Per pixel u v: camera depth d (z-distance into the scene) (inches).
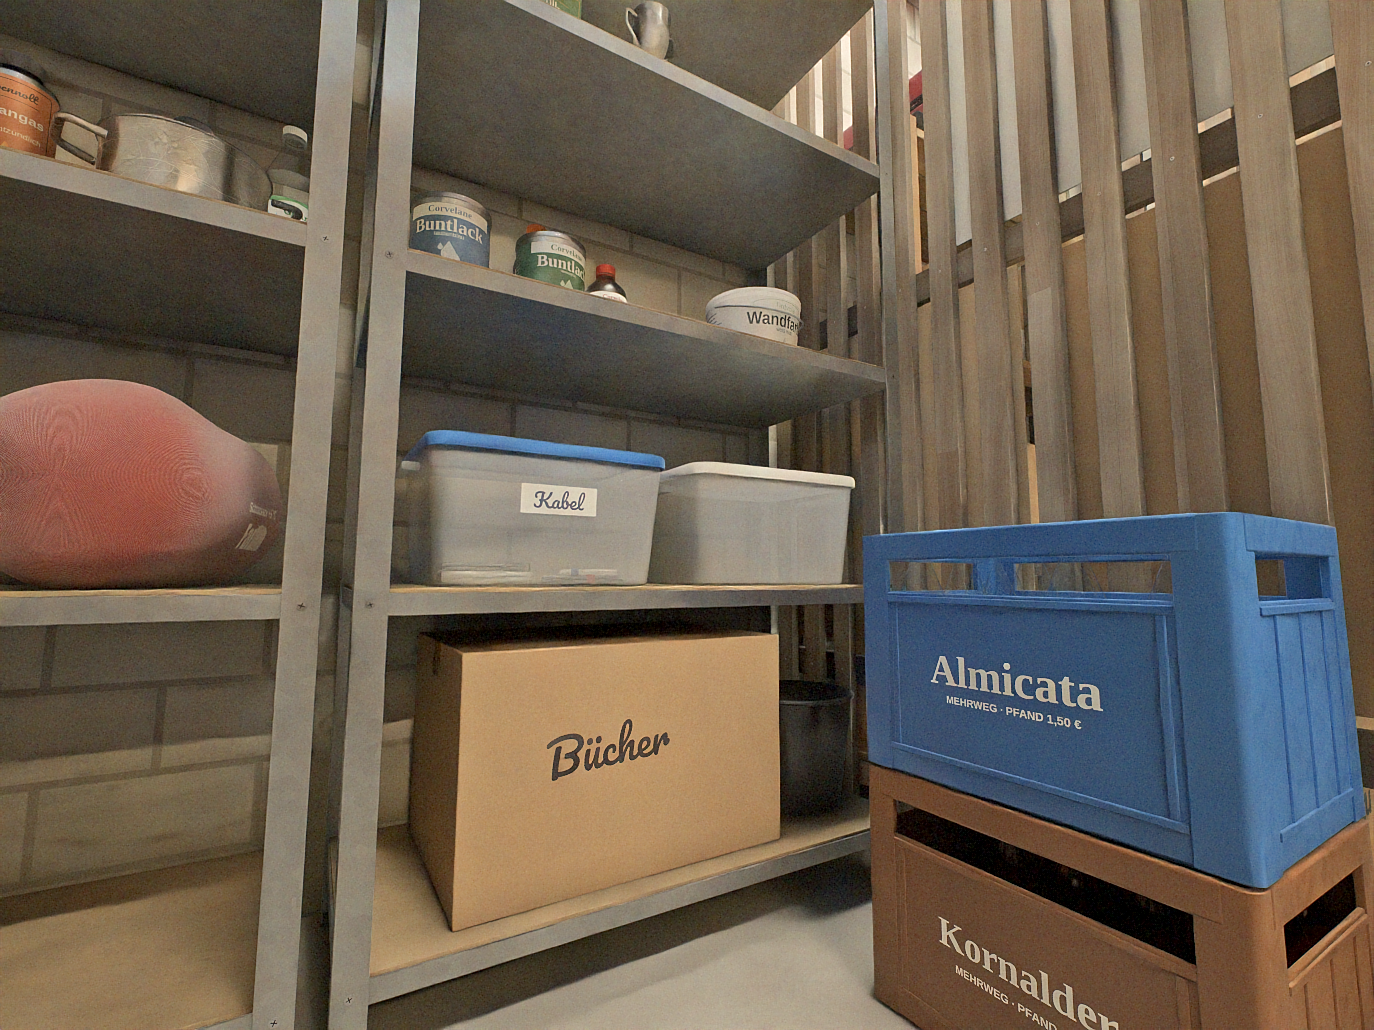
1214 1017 19.50
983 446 41.34
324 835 38.93
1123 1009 21.69
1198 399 31.29
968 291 43.91
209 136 26.66
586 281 51.64
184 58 35.67
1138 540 22.08
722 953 34.55
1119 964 21.87
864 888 41.79
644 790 33.82
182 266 28.10
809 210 50.29
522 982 32.03
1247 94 30.26
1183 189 32.34
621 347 37.90
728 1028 28.82
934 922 28.27
